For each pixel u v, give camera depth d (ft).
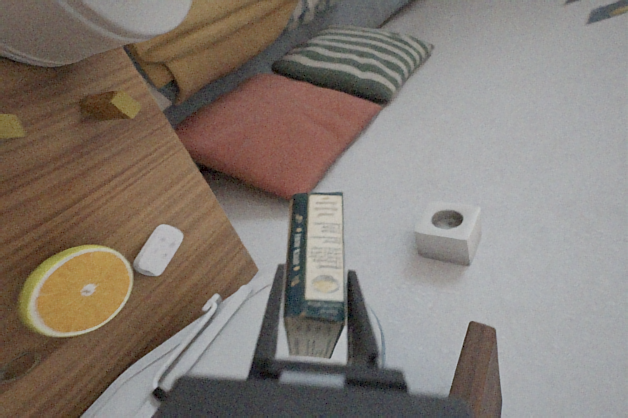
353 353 0.536
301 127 2.392
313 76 3.221
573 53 2.657
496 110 2.369
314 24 3.836
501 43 3.310
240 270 1.663
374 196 2.031
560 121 2.042
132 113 0.979
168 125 1.291
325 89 2.824
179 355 1.245
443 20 4.655
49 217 1.035
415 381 1.154
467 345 0.826
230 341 1.253
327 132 2.438
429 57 3.674
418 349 1.233
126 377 1.219
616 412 0.998
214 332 1.273
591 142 1.820
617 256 1.303
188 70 2.161
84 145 1.083
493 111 2.372
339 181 2.289
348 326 0.603
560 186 1.640
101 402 1.175
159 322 1.353
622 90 2.098
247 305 1.355
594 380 1.046
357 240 1.775
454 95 2.761
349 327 0.592
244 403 0.348
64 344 1.111
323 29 3.767
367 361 0.436
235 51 2.503
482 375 0.769
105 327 1.196
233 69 2.658
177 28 2.023
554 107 2.176
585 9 3.216
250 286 1.421
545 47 2.908
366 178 2.213
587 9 3.199
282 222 2.120
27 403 1.080
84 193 1.097
